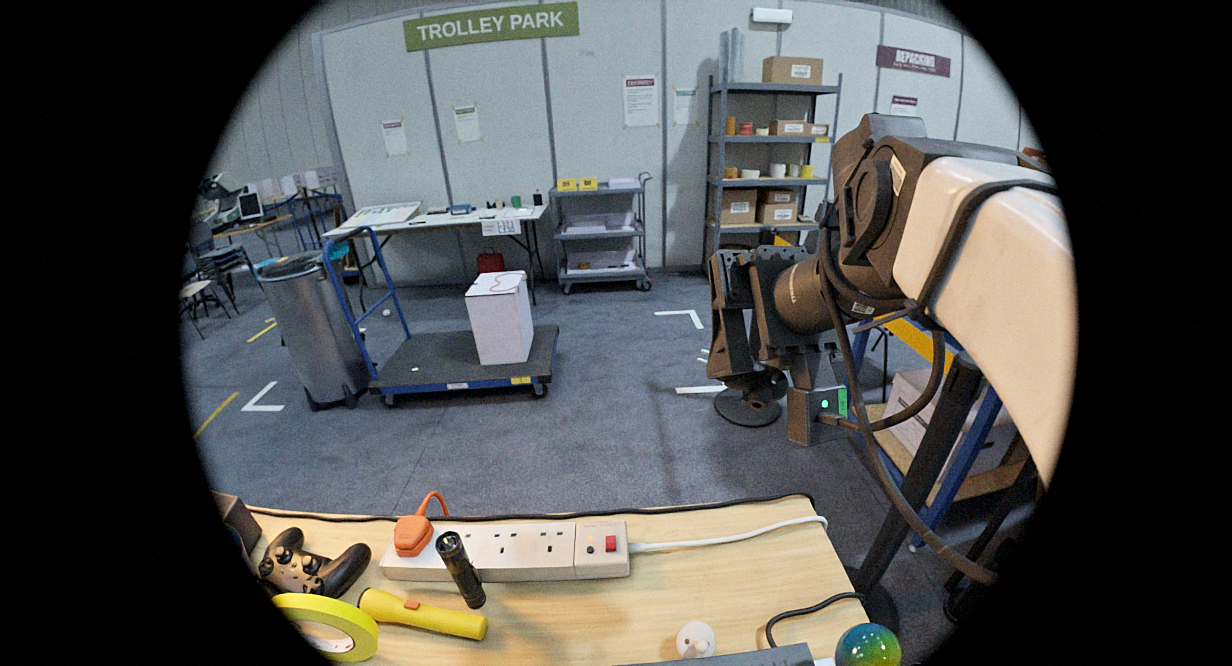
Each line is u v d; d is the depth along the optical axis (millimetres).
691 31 3090
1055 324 76
